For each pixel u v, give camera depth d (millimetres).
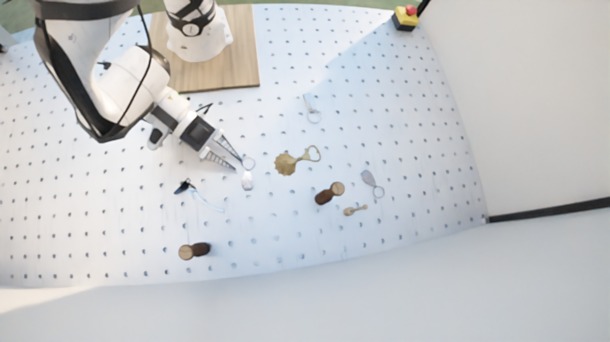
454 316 152
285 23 717
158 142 462
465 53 648
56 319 218
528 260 216
